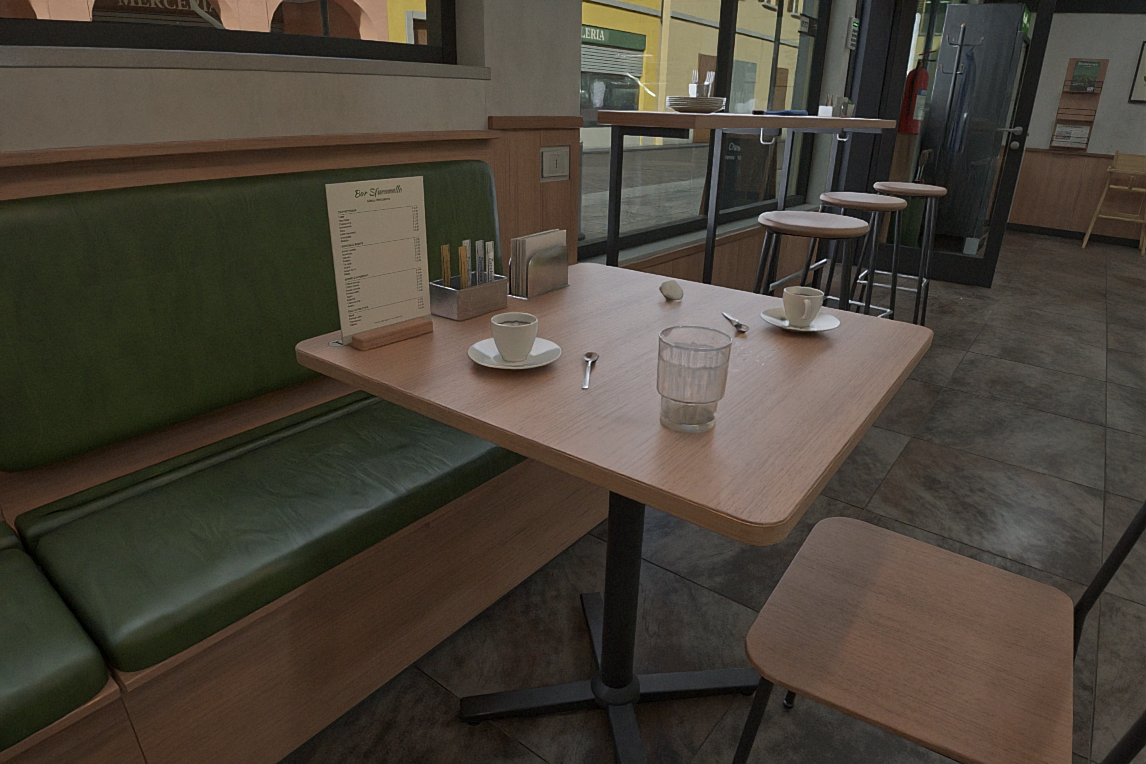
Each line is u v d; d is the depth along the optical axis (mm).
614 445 668
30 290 988
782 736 1214
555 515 1559
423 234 947
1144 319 3903
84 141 1042
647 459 643
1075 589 1600
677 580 1625
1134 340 3504
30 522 1008
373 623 1171
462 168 1649
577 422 714
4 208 952
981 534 1818
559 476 1530
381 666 1215
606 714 1228
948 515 1905
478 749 1178
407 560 1201
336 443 1265
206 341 1219
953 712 728
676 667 1368
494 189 1748
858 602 899
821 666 793
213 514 1036
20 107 961
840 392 806
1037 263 5352
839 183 4990
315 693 1102
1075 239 6588
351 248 866
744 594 1581
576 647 1415
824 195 2700
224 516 1032
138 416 1146
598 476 635
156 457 1251
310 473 1161
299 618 1037
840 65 3664
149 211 1108
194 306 1192
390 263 918
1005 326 3664
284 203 1297
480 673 1342
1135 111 5990
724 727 1232
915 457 2227
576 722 1238
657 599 1560
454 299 1016
